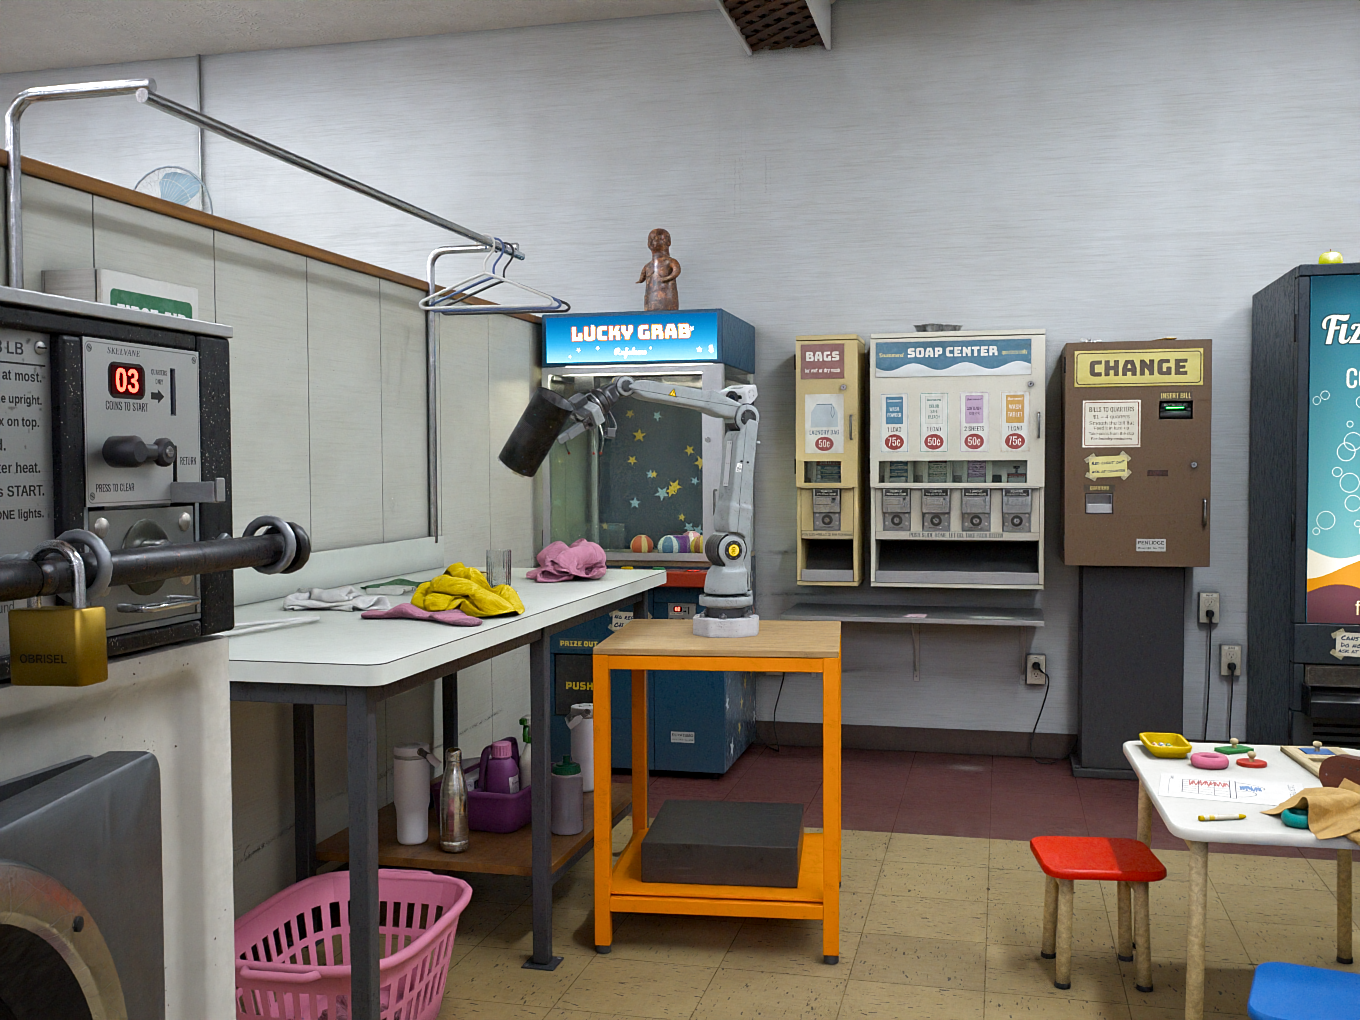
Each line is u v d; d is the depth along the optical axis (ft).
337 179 9.423
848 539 17.592
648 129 18.068
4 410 2.160
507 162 18.580
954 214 17.128
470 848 10.741
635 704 12.066
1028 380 16.068
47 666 2.003
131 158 20.034
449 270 18.857
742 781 15.930
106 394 2.369
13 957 1.976
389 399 12.486
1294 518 13.784
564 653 16.353
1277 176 16.178
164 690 2.623
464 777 10.663
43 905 1.978
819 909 10.110
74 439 2.287
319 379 11.204
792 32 16.905
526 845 10.818
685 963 10.152
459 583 9.245
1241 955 10.260
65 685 1.999
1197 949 8.089
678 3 17.551
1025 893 11.756
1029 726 17.160
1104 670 16.025
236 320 9.986
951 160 17.109
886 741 17.605
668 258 17.130
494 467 15.077
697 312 15.721
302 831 10.554
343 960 9.656
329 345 11.368
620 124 18.160
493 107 18.597
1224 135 16.304
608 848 10.305
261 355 10.325
